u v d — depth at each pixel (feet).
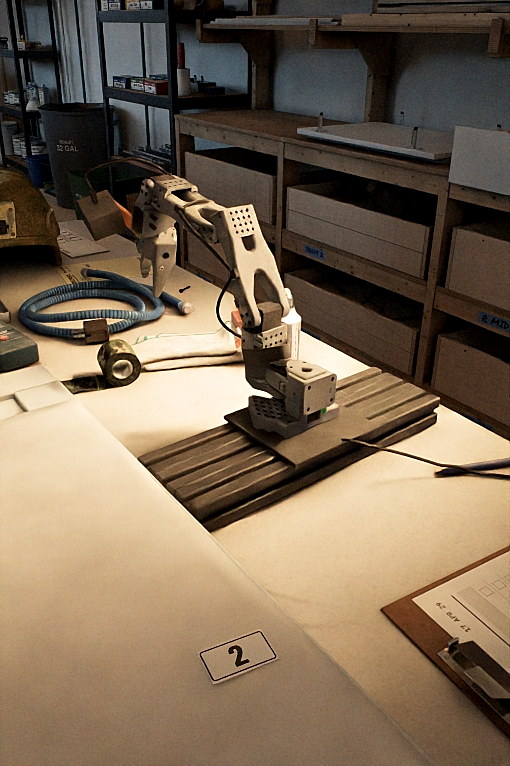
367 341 8.788
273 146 9.338
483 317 7.186
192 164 11.213
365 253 8.405
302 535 2.391
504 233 7.680
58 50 19.065
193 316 4.173
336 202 8.598
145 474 2.215
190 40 13.629
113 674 1.546
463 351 7.521
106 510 2.053
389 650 1.954
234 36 11.171
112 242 5.566
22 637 1.630
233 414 2.817
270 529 2.417
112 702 1.484
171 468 2.505
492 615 2.057
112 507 2.064
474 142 6.616
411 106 9.578
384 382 3.126
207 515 2.380
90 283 4.551
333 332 9.310
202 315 4.189
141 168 13.052
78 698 1.488
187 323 4.074
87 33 17.312
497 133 6.389
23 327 3.997
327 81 10.798
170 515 2.024
